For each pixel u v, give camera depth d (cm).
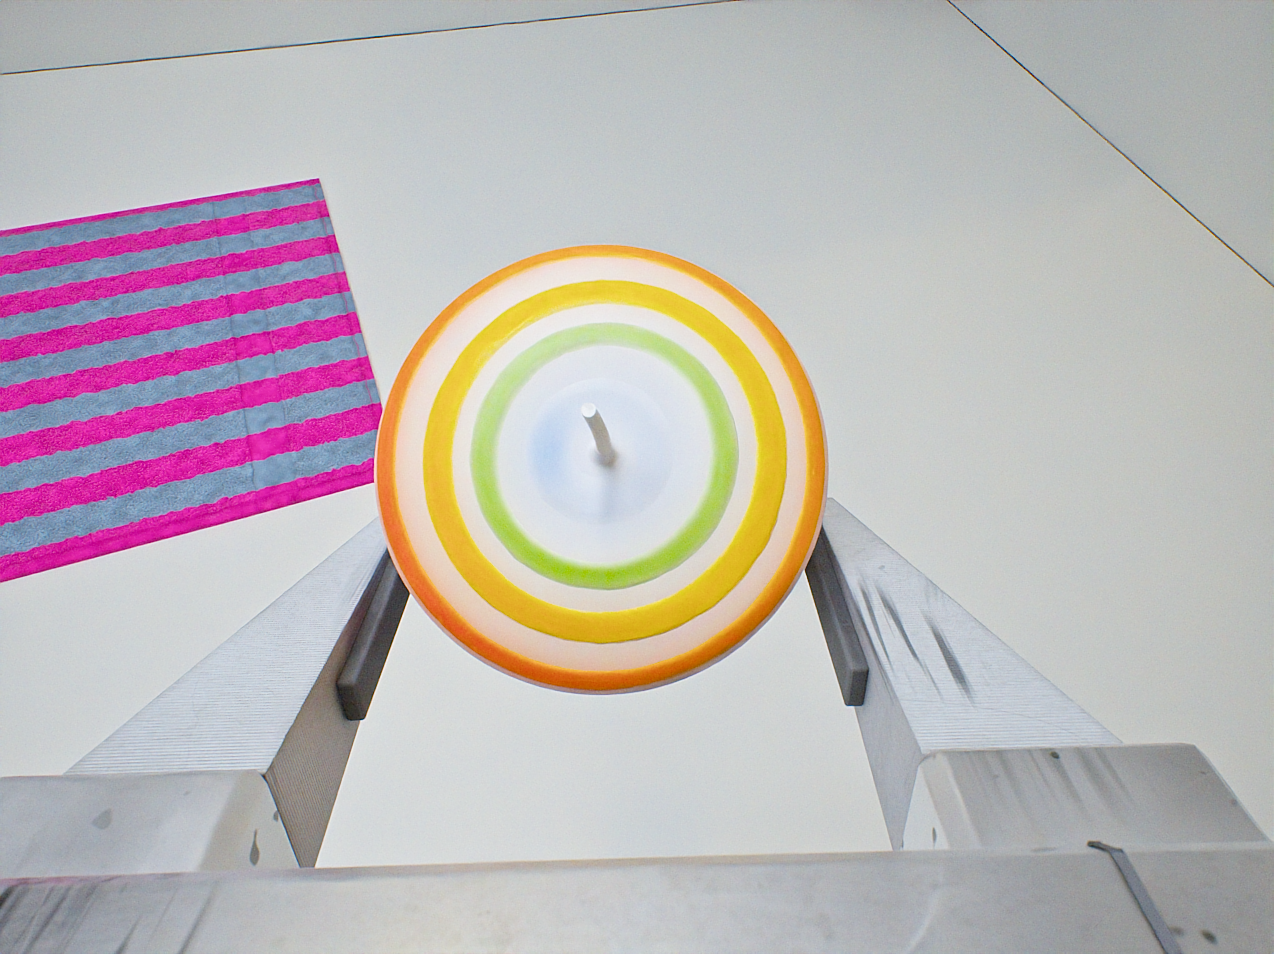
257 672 8.0
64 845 6.0
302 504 53.0
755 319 8.9
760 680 48.2
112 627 47.3
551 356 8.5
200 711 7.5
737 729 46.4
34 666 45.7
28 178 69.9
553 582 8.2
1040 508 56.9
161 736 7.2
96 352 58.7
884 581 9.2
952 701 7.4
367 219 69.9
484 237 69.6
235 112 77.5
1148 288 71.7
